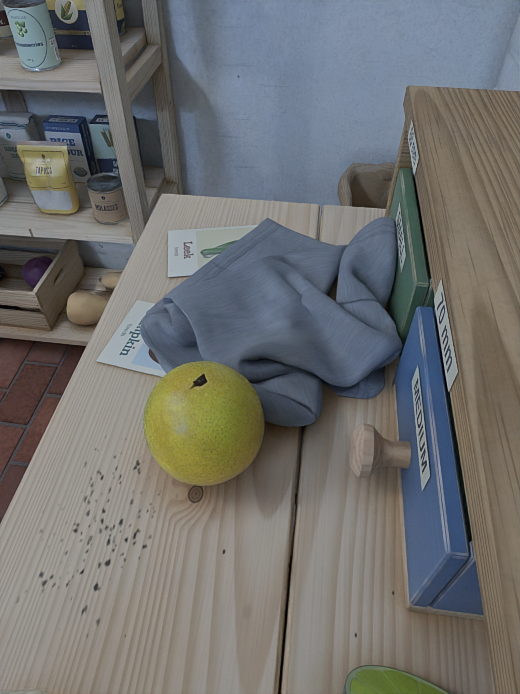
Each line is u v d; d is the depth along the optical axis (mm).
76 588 287
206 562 296
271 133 1290
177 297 408
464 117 367
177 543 304
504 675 139
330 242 509
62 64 981
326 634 270
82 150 1270
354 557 298
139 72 1021
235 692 252
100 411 370
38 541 305
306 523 312
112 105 946
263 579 290
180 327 388
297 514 318
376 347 361
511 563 152
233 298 418
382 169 1270
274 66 1173
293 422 341
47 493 326
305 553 299
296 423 341
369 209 550
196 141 1334
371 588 286
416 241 372
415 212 398
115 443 352
